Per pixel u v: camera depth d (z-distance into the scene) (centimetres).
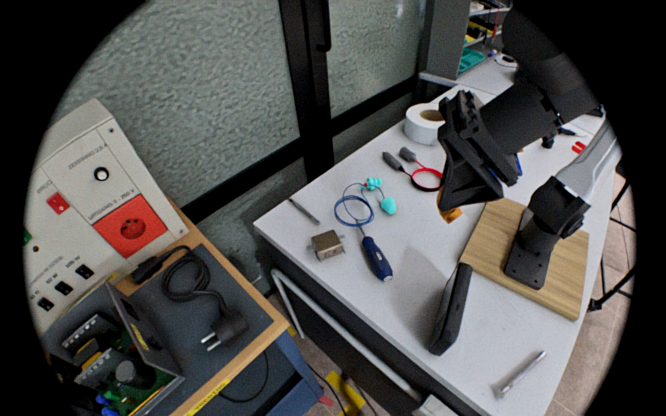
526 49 14.5
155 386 31.0
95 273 38.8
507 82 100.4
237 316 34.3
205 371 32.9
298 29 65.6
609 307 108.9
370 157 71.6
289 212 60.8
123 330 35.9
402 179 65.1
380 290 47.0
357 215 58.7
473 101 24.2
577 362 96.8
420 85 118.3
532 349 38.4
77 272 35.7
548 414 86.9
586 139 73.3
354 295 46.8
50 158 26.7
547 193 38.1
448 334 33.2
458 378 37.2
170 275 41.9
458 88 96.9
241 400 61.1
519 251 46.8
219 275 42.0
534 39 14.0
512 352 38.5
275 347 68.7
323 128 93.4
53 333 29.1
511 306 43.1
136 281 41.1
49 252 31.7
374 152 72.9
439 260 50.0
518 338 39.7
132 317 31.8
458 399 39.4
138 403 29.7
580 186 34.2
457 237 53.0
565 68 13.9
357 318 49.7
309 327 95.8
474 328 41.5
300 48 69.4
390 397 73.7
